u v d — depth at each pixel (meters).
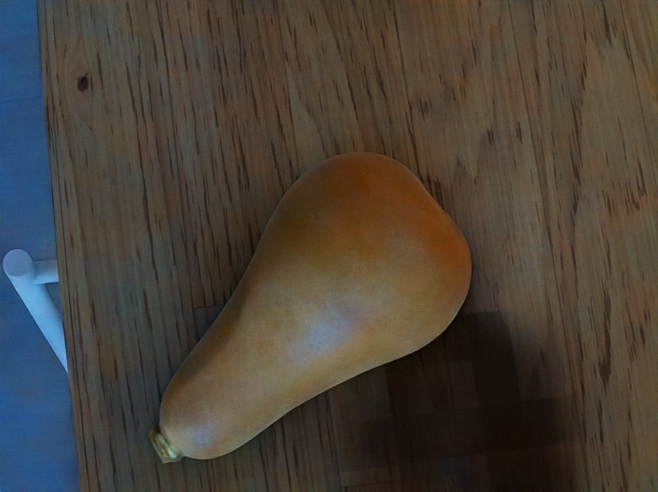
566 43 0.602
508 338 0.573
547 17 0.604
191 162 0.583
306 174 0.533
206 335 0.538
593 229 0.585
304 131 0.588
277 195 0.581
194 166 0.582
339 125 0.589
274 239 0.526
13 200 1.513
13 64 1.546
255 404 0.530
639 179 0.590
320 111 0.590
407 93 0.594
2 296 1.490
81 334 0.565
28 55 1.549
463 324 0.573
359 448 0.560
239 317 0.527
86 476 0.553
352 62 0.595
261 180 0.582
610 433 0.566
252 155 0.584
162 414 0.538
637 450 0.565
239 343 0.526
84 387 0.560
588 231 0.584
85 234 0.574
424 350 0.570
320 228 0.514
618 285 0.580
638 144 0.594
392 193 0.520
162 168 0.581
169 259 0.573
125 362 0.563
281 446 0.559
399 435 0.562
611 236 0.584
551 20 0.604
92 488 0.552
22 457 1.454
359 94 0.592
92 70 0.589
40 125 1.532
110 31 0.593
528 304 0.576
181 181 0.581
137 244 0.574
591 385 0.570
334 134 0.588
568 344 0.574
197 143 0.584
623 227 0.585
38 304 0.716
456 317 0.573
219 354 0.529
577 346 0.573
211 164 0.583
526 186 0.587
